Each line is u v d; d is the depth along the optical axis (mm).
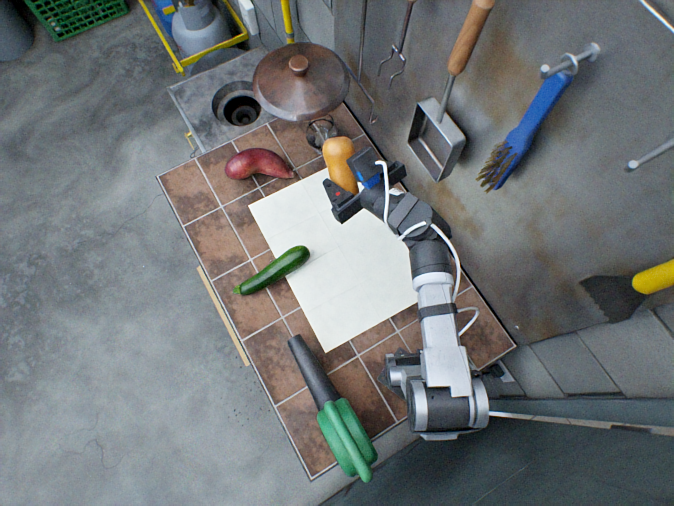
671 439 573
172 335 1754
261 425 1646
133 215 1925
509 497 694
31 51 2219
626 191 504
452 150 716
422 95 806
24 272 1837
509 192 713
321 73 876
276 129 1160
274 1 1335
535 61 528
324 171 1119
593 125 499
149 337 1751
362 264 1037
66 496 1565
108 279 1829
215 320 1775
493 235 831
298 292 1014
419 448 1424
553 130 558
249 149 1058
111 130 2068
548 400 983
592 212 569
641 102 434
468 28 533
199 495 1568
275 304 1008
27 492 1569
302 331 987
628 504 493
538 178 631
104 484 1578
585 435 748
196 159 1132
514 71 568
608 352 710
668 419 641
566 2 452
